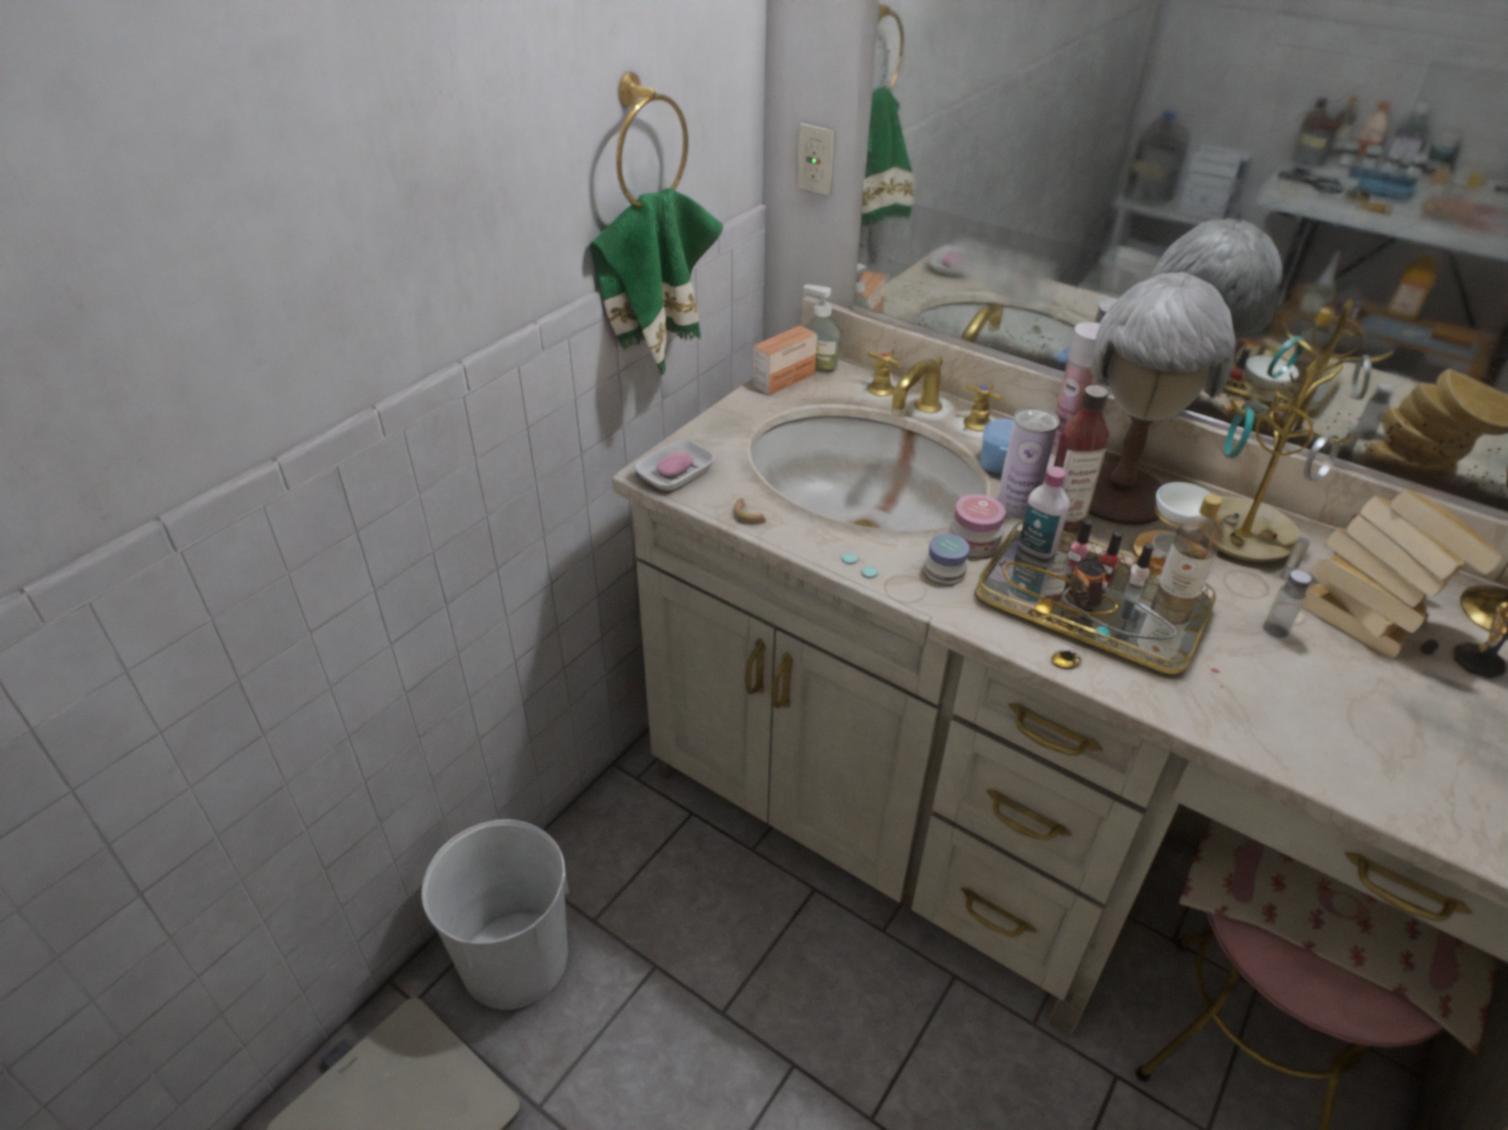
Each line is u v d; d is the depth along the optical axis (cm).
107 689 118.9
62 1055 133.8
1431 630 142.4
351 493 137.6
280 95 110.0
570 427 170.5
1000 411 184.4
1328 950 145.5
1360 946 146.1
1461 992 142.8
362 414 134.6
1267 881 154.0
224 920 148.5
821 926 198.1
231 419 119.9
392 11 116.9
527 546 173.6
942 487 183.2
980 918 170.0
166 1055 149.4
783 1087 174.8
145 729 125.2
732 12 165.5
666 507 163.3
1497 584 149.7
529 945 171.8
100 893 129.1
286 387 124.3
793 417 185.7
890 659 155.2
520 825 183.8
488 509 161.6
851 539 156.2
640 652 219.1
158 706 125.5
